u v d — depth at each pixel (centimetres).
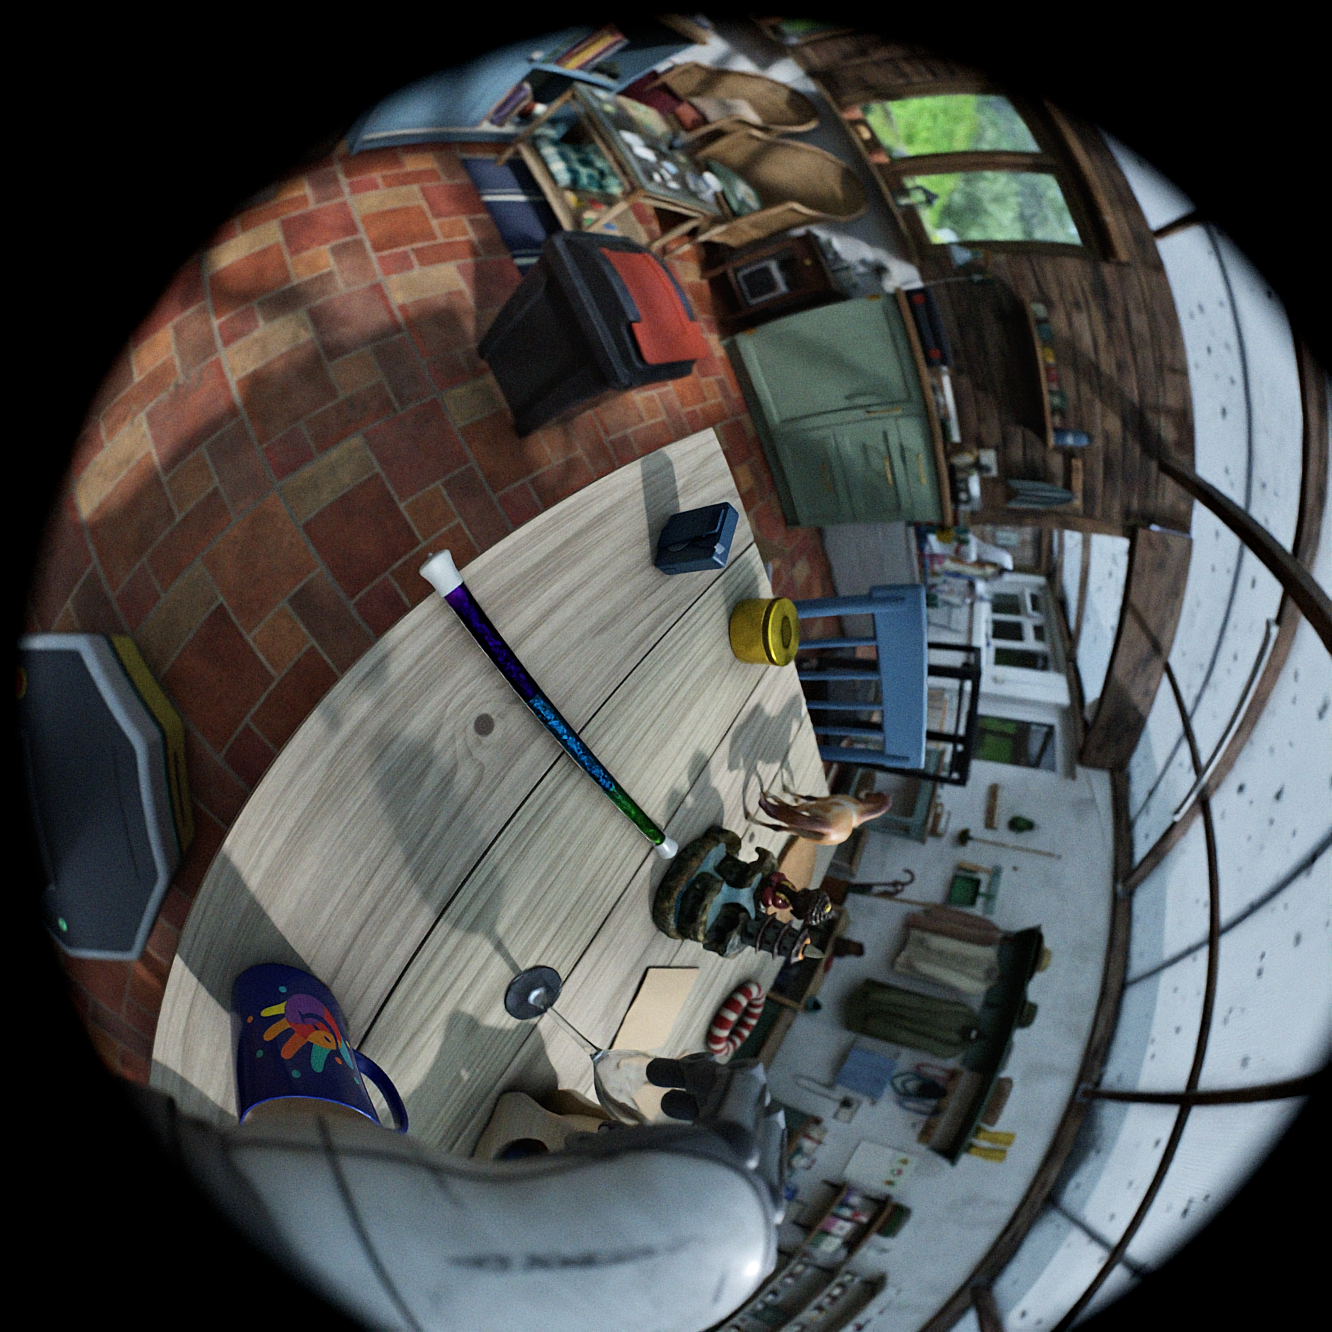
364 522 57.4
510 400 74.5
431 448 64.7
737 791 47.8
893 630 56.3
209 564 29.0
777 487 190.4
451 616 19.5
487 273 52.3
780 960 71.8
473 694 21.4
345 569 56.6
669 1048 43.7
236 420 22.3
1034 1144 86.0
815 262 91.9
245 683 41.2
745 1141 5.7
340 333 32.5
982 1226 57.5
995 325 93.6
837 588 269.8
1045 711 301.4
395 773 17.7
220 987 6.3
